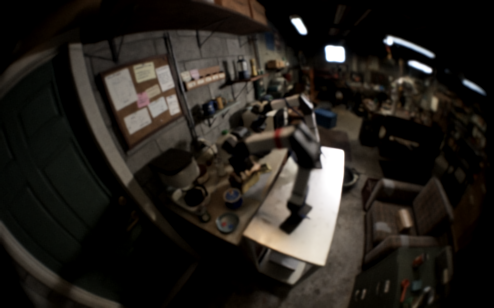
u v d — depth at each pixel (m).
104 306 0.357
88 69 0.366
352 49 3.890
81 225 0.448
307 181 0.475
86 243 0.454
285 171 0.939
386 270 0.445
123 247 0.687
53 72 0.213
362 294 0.539
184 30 0.770
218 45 1.109
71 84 0.327
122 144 0.637
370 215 1.093
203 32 0.919
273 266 1.079
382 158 1.982
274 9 1.674
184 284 1.109
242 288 1.050
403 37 1.050
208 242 0.984
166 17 0.472
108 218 0.616
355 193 1.627
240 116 1.659
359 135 2.554
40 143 0.239
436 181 0.470
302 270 0.992
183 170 0.671
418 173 1.368
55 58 0.189
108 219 0.615
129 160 0.687
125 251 0.696
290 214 0.658
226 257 1.069
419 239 0.412
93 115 0.453
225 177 1.055
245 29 1.088
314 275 1.003
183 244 1.109
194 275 1.193
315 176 0.847
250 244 0.686
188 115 1.021
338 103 4.651
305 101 0.750
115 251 0.628
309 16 1.828
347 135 2.817
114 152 0.587
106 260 0.552
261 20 1.009
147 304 0.766
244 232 0.646
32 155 0.196
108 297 0.462
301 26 1.647
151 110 0.743
